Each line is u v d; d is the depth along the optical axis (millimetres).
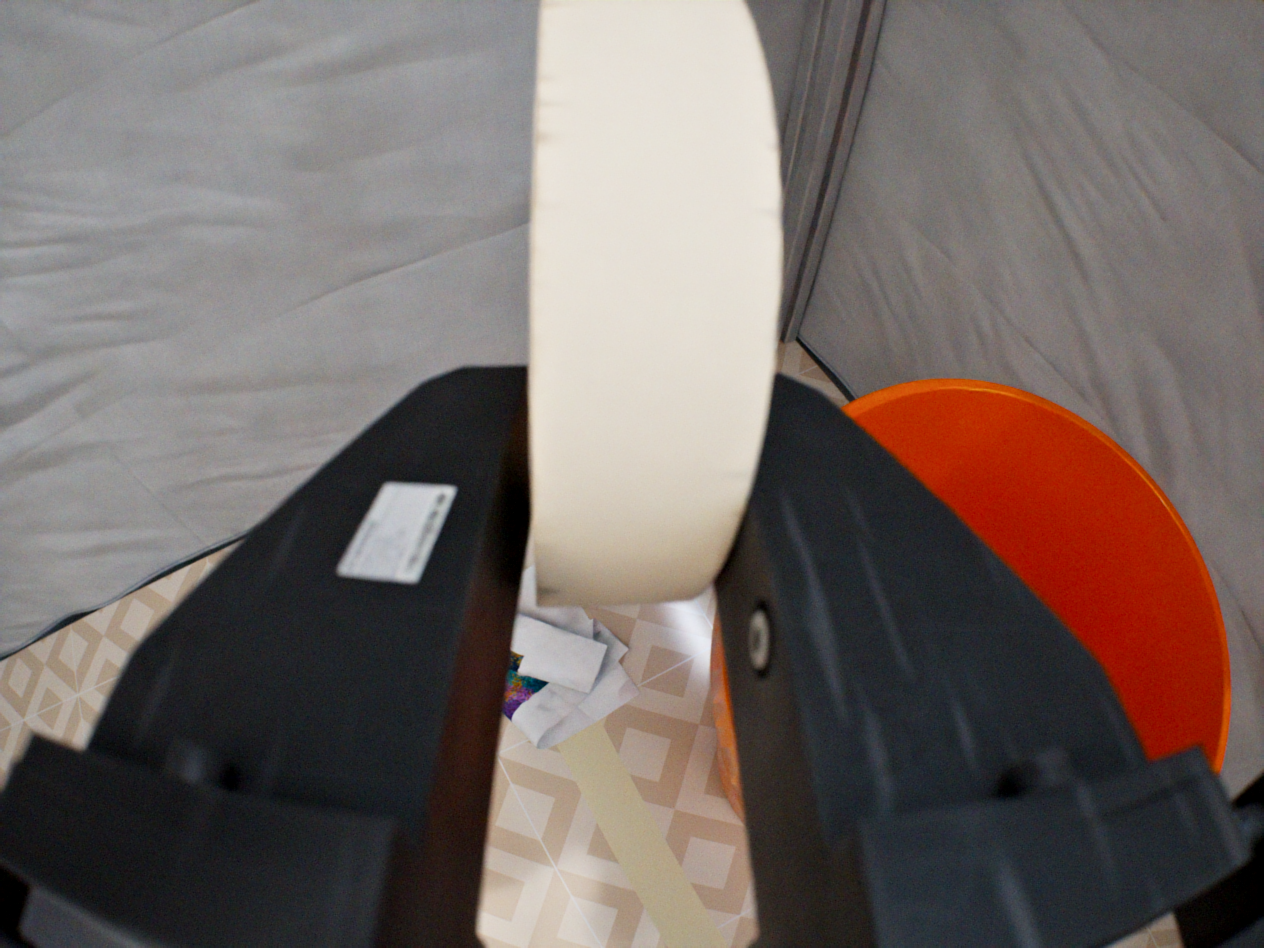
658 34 57
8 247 225
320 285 391
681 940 367
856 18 356
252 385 418
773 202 58
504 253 449
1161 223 258
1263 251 203
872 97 422
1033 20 268
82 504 391
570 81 55
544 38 55
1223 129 193
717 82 57
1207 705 200
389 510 66
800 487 73
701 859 402
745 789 64
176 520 467
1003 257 384
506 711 443
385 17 270
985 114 342
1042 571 334
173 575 501
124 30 191
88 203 246
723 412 64
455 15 288
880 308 537
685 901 384
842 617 56
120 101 219
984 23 301
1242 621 278
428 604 56
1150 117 231
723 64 58
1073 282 336
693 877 394
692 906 382
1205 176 218
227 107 262
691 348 61
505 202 414
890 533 66
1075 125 282
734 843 408
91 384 328
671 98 56
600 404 62
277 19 239
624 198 56
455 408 84
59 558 403
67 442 345
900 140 423
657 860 401
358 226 371
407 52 293
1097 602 298
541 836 409
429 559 61
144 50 207
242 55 245
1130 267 292
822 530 66
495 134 367
